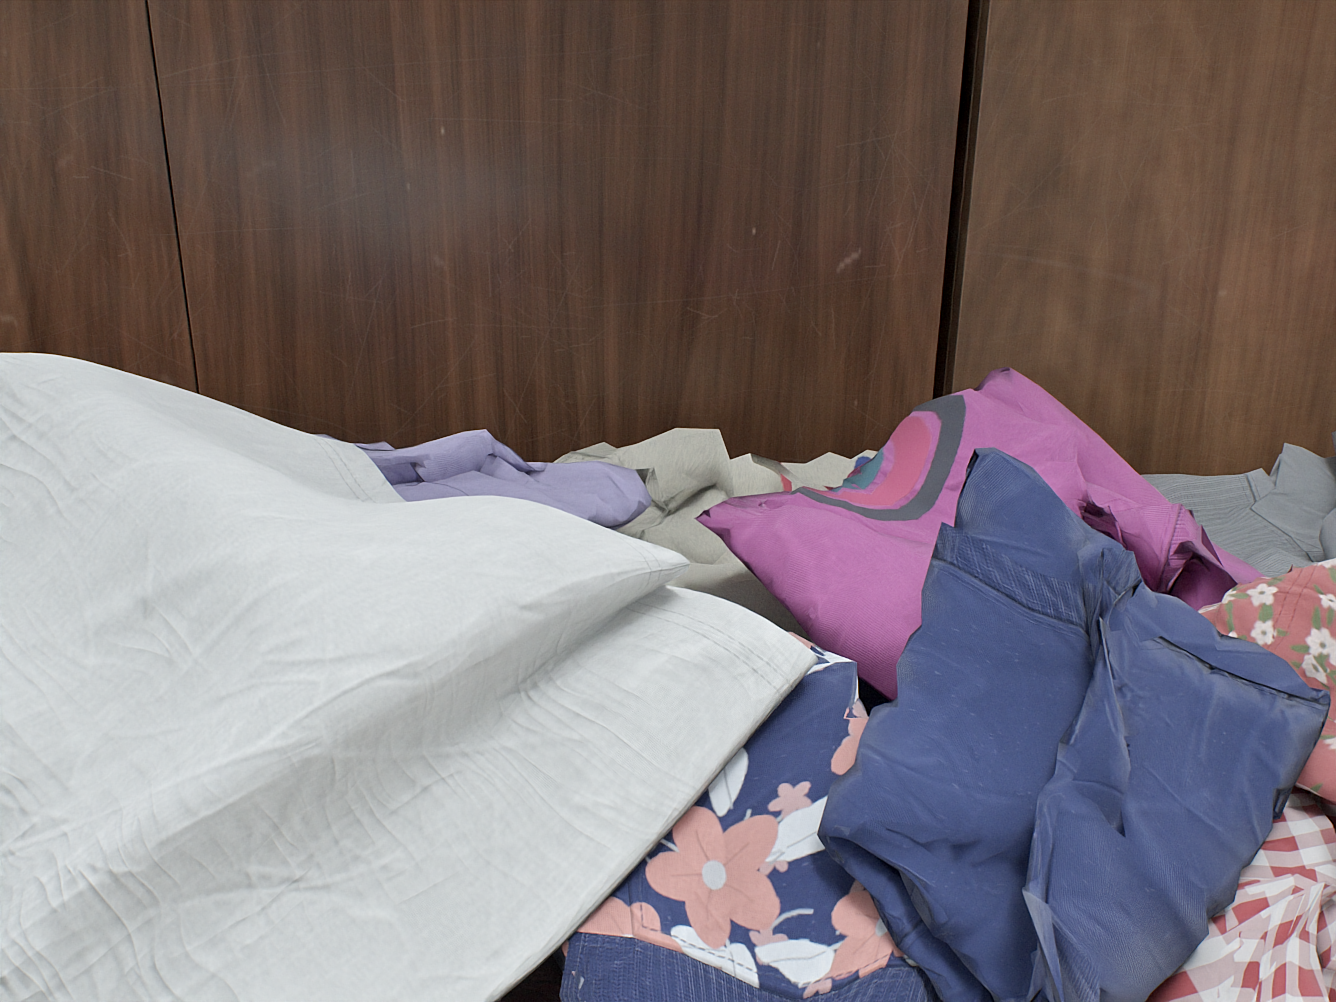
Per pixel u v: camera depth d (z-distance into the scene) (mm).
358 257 727
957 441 645
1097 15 729
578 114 714
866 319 780
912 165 748
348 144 704
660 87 714
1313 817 484
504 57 697
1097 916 427
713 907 445
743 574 637
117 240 707
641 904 441
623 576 477
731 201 742
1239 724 480
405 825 439
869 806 451
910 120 738
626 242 744
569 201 731
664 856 452
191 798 394
